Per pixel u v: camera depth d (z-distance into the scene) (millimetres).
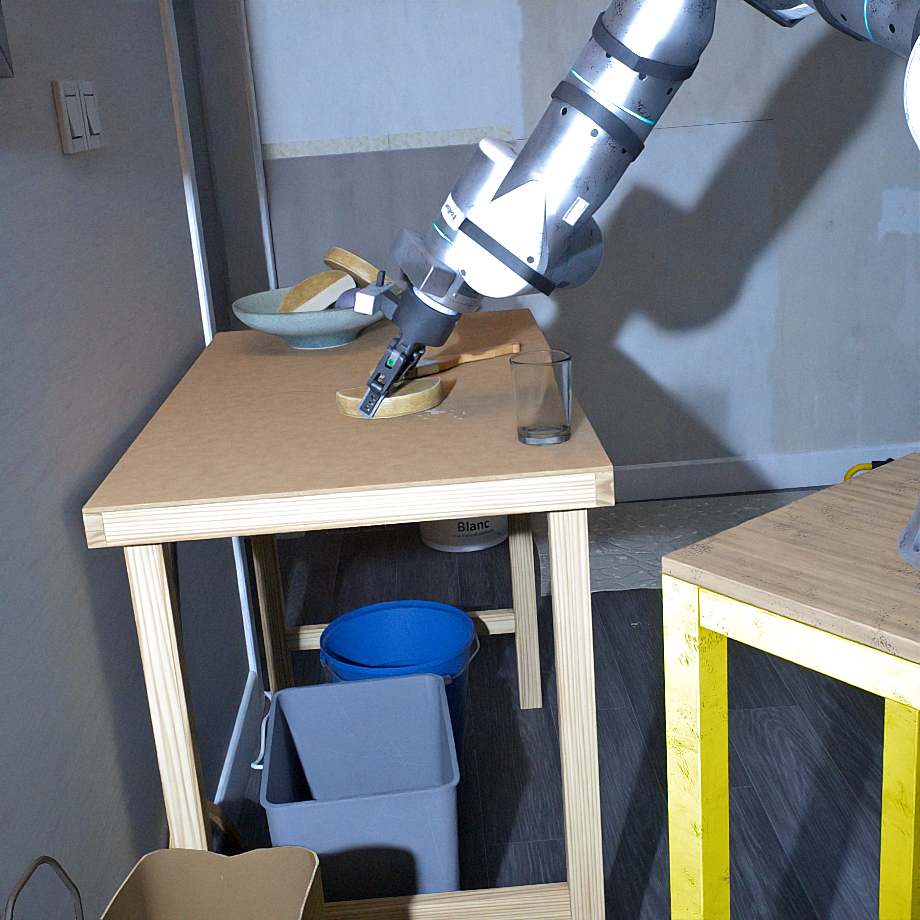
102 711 1361
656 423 3355
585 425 1435
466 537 3107
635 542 3101
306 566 3111
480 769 2140
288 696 1774
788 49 3080
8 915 918
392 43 3041
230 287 3110
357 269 1966
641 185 3165
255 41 3028
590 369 3303
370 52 3045
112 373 1518
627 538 3131
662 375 3315
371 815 1505
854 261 3243
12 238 1190
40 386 1237
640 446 3372
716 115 3121
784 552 1019
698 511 3281
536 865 1870
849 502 1120
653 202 3179
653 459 3385
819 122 3135
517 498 1289
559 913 1500
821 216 3205
